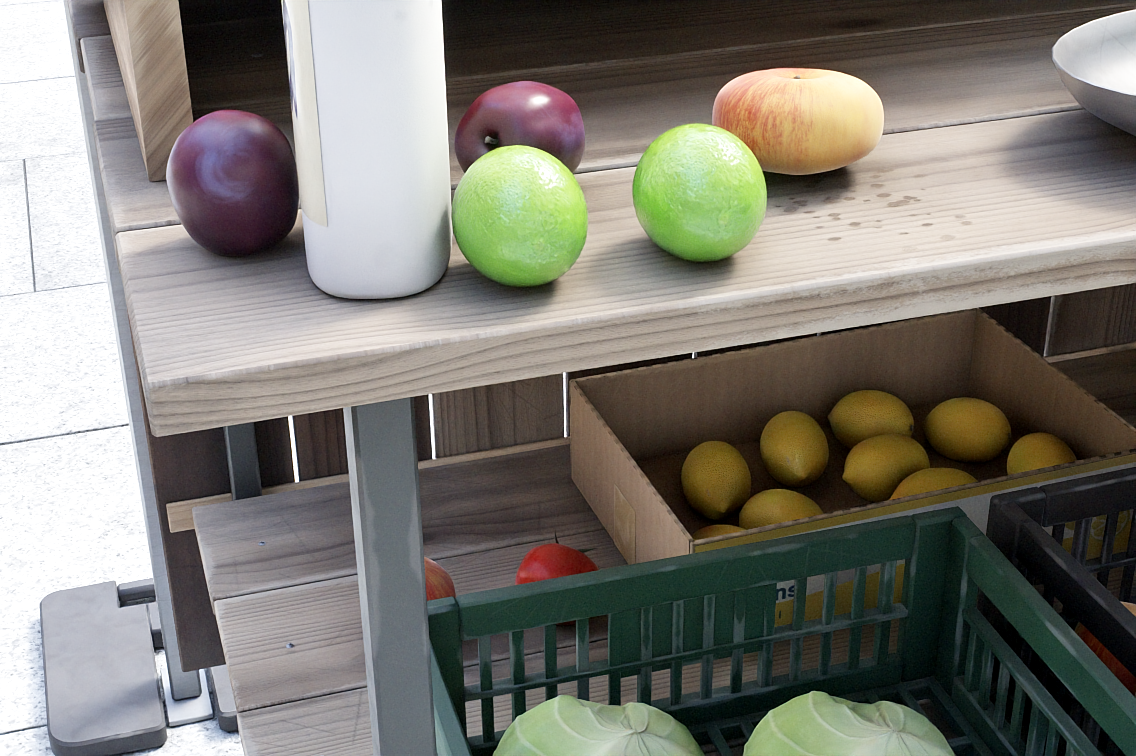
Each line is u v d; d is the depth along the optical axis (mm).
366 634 732
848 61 883
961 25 935
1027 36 916
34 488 2095
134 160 773
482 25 950
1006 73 862
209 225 660
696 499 1422
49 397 2296
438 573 1294
